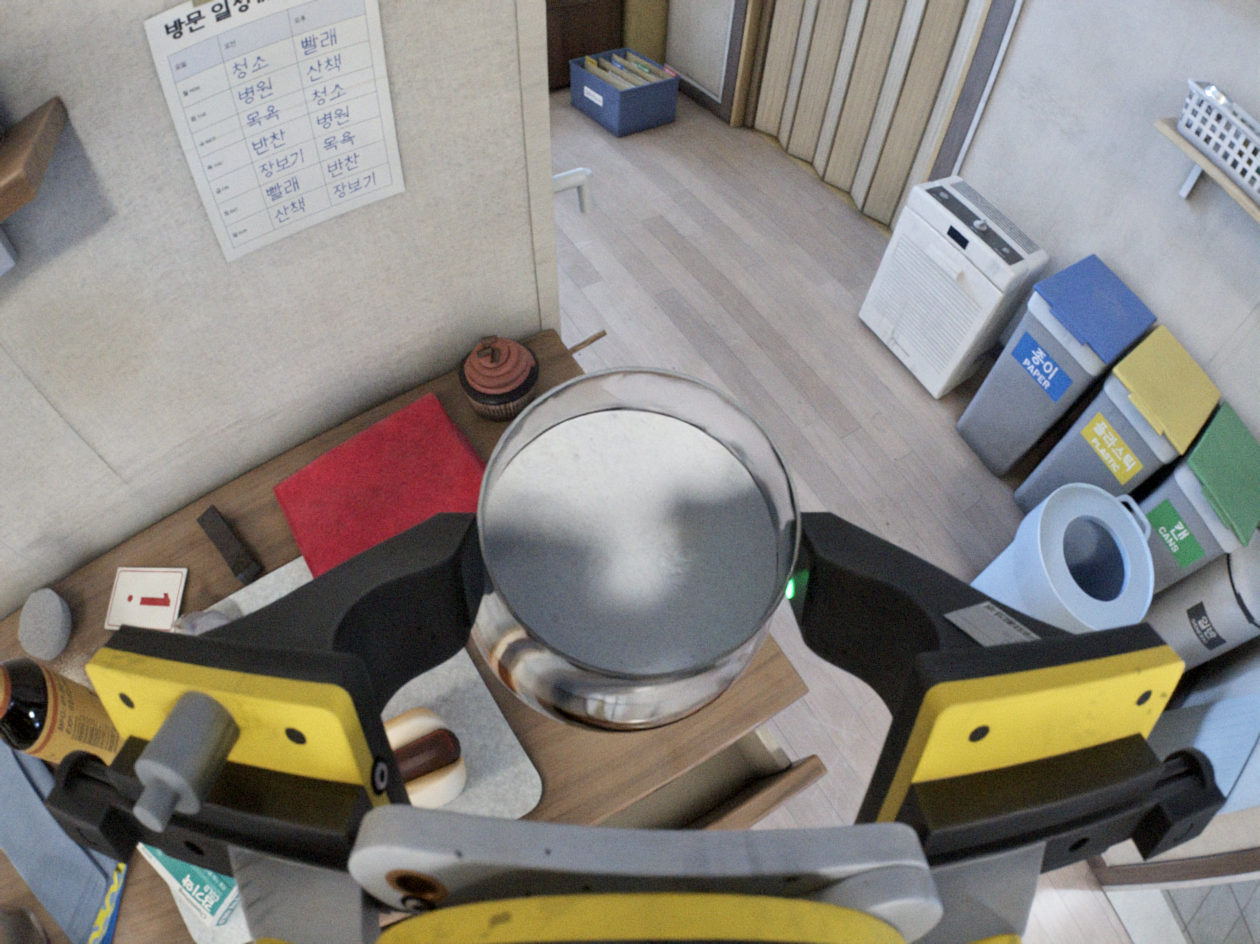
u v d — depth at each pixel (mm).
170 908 308
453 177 411
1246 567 910
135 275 313
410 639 114
